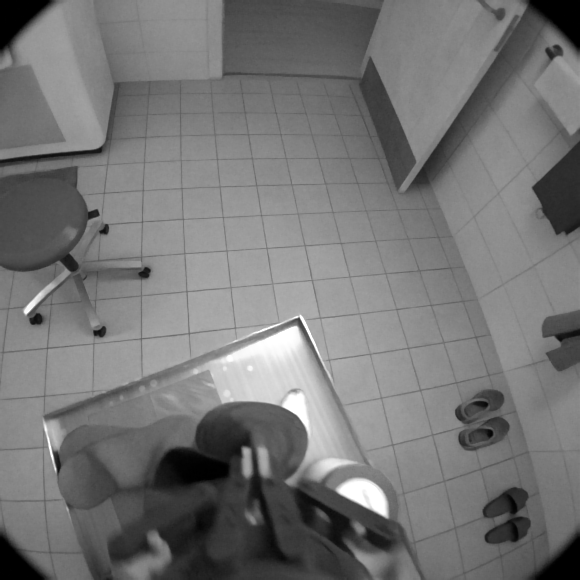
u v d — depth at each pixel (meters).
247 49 2.302
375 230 1.795
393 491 0.402
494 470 1.374
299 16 2.633
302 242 1.689
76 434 0.473
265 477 0.173
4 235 0.937
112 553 0.113
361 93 2.282
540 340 1.356
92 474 0.453
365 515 0.141
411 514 1.256
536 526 1.290
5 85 1.179
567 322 1.066
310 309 1.547
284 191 1.803
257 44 2.349
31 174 1.590
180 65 1.961
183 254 1.557
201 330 1.426
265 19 2.529
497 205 1.525
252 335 0.561
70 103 1.368
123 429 0.488
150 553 0.121
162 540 0.129
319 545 0.124
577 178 1.028
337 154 1.983
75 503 0.429
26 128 1.415
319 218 1.768
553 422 1.298
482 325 1.664
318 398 0.557
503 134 1.424
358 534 0.131
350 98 2.235
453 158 1.783
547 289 1.304
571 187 1.057
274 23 2.520
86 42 1.350
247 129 1.952
